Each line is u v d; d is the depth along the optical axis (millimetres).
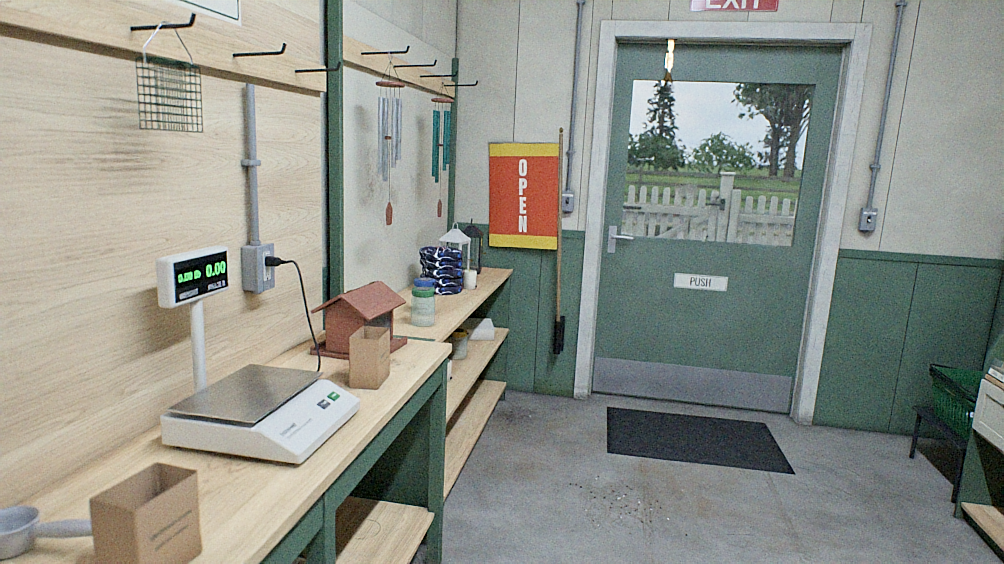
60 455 1179
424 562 2276
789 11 3278
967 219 3306
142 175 1321
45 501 1112
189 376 1522
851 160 3342
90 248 1207
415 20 2938
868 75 3266
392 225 2780
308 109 1976
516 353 3907
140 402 1369
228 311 1654
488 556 2327
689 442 3337
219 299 1612
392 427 1650
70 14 1098
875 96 3278
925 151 3282
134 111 1286
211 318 1586
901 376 3513
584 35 3486
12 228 1049
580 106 3561
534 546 2399
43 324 1121
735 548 2447
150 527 885
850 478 3042
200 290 1383
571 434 3376
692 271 3724
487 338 3445
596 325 3893
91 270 1213
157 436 1372
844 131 3323
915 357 3481
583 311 3765
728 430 3508
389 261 2780
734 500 2794
